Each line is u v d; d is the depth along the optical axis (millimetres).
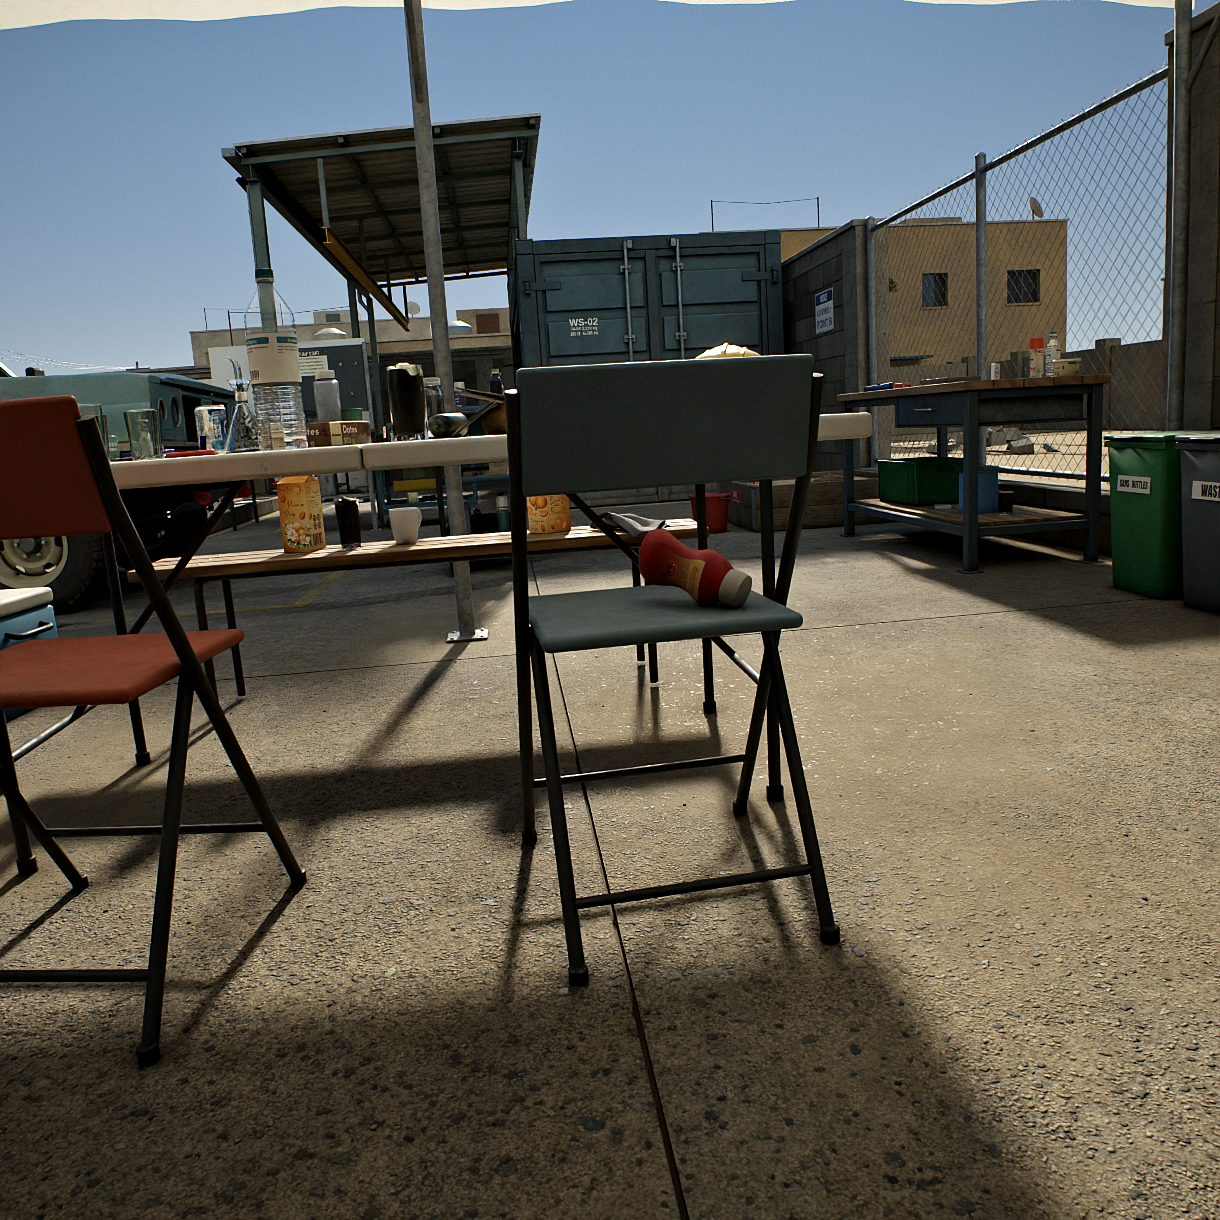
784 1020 1171
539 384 1189
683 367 1215
